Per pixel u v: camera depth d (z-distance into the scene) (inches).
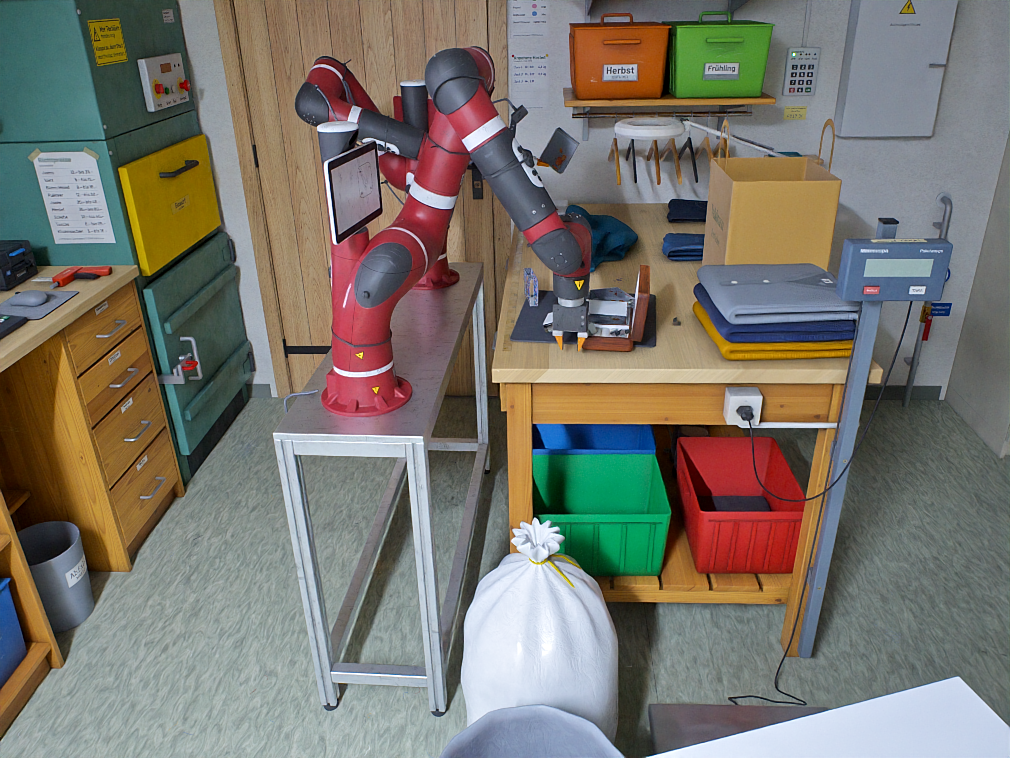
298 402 72.39
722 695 82.72
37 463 95.71
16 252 95.35
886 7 109.44
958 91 117.34
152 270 107.45
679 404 74.41
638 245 105.25
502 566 70.72
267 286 136.54
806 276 76.36
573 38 102.93
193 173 119.68
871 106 115.31
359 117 87.69
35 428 93.47
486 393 115.41
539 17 115.94
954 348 135.47
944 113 118.82
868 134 117.07
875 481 117.46
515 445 76.86
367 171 66.28
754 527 84.27
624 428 107.55
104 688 85.28
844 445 72.22
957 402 135.04
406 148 89.23
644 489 96.21
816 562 78.86
